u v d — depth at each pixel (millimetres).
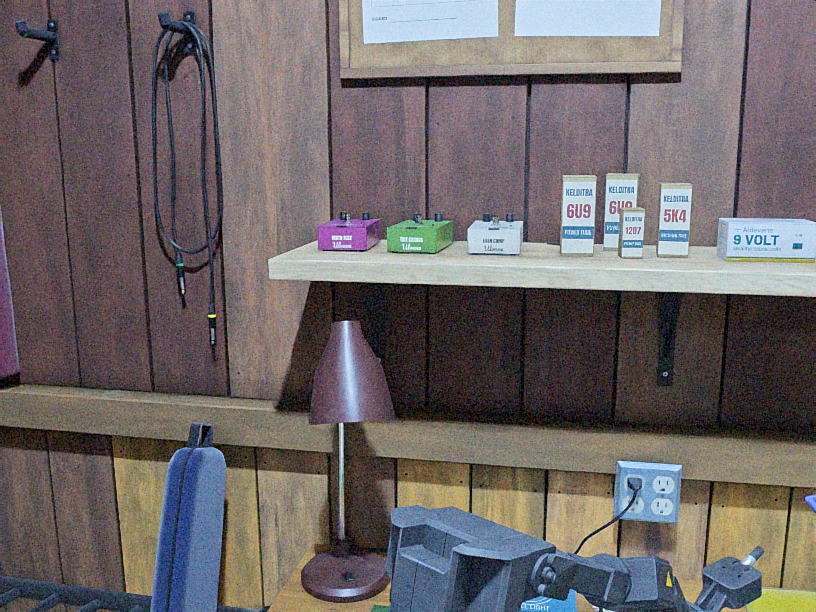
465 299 1355
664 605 677
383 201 1349
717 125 1218
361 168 1345
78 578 1644
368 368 1141
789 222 1084
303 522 1506
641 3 1192
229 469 1515
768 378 1278
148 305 1495
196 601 1318
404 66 1284
